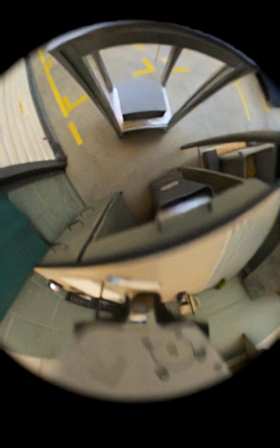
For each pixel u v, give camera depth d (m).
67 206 0.668
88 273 0.160
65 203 0.655
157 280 0.171
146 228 0.205
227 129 0.459
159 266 0.134
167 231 0.169
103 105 0.193
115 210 0.565
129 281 0.160
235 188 0.157
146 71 0.257
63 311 0.267
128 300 0.092
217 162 0.546
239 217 0.093
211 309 0.245
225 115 0.383
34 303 0.168
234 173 0.421
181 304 0.230
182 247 0.114
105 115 0.256
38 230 0.376
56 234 0.491
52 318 0.190
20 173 0.271
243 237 0.110
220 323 0.155
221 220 0.111
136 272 0.145
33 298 0.180
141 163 0.720
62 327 0.191
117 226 0.509
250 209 0.087
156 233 0.178
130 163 0.721
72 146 0.616
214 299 0.279
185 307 0.279
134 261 0.130
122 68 0.235
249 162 0.404
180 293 0.262
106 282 0.183
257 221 0.090
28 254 0.247
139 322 0.198
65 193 0.681
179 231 0.155
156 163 0.717
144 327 0.305
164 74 0.175
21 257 0.208
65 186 0.699
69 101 0.376
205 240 0.106
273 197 0.064
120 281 0.155
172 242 0.129
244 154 0.272
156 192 0.511
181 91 0.351
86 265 0.160
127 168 0.743
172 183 0.507
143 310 0.163
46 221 0.447
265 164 0.297
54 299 0.273
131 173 0.765
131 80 0.322
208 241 0.107
